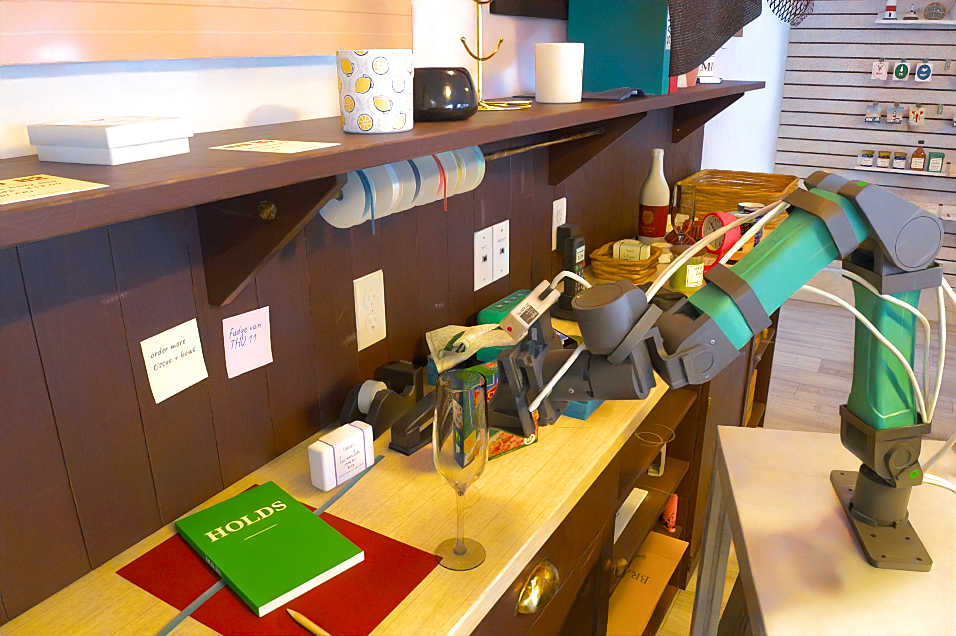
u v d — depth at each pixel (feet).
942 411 9.932
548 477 3.160
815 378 11.025
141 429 2.663
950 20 11.482
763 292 2.415
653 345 2.442
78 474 2.465
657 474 5.610
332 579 2.543
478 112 3.397
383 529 2.820
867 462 2.761
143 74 2.446
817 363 11.558
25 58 2.004
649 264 5.826
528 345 2.564
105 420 2.526
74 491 2.462
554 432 3.536
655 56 4.769
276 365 3.223
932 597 2.508
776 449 3.506
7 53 1.959
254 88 2.874
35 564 2.373
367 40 3.244
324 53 3.028
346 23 3.109
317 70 3.155
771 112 12.878
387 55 2.427
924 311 13.415
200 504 2.971
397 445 3.373
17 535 2.304
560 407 2.684
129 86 2.410
